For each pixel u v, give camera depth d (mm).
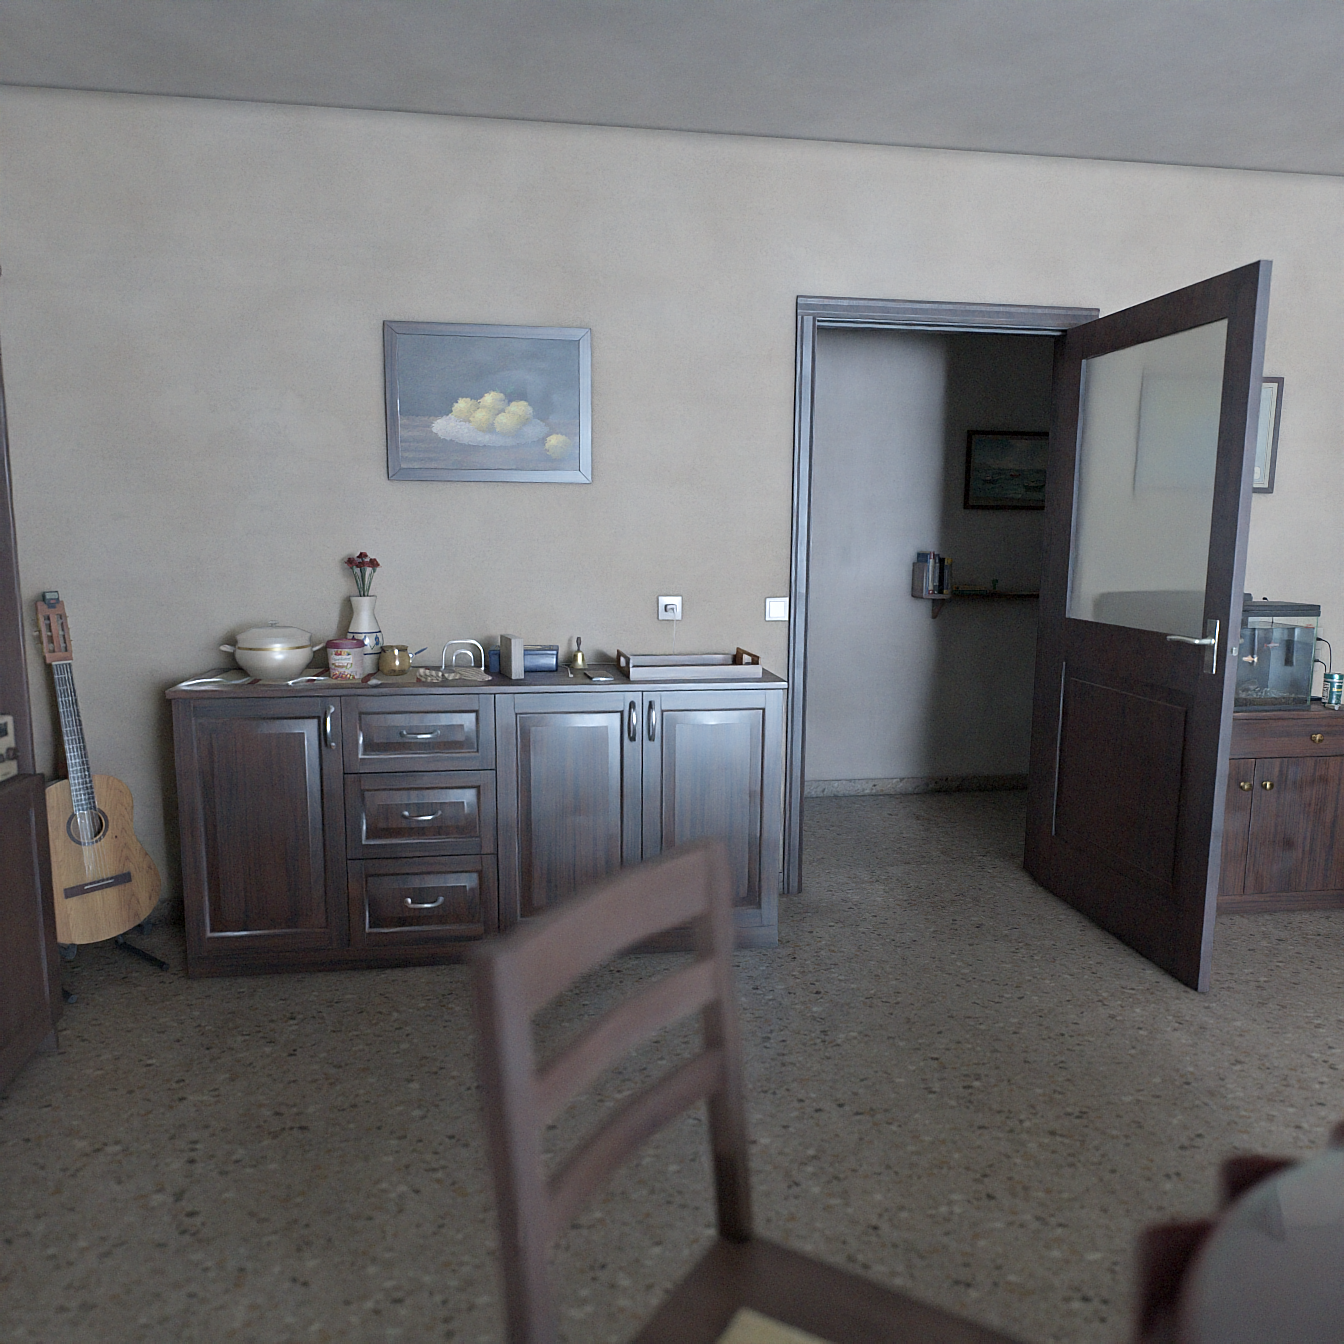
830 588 4890
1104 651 3330
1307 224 3623
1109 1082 2426
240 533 3226
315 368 3190
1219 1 2436
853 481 4833
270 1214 1936
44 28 2615
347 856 2955
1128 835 3218
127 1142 2159
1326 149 3365
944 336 4800
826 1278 1166
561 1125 2233
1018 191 3448
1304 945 3246
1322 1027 2706
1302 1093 2385
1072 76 2842
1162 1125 2251
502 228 3215
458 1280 1770
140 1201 1971
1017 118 3133
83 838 2977
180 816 2868
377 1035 2622
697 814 3100
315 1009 2761
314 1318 1683
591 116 3144
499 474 3305
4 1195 1985
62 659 2903
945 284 3456
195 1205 1960
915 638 4992
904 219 3403
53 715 3218
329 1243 1859
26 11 2529
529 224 3226
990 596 4861
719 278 3339
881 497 4865
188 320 3116
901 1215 1948
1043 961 3109
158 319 3102
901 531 4904
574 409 3316
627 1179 2049
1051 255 3497
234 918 2932
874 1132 2217
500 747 2978
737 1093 1217
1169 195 3531
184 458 3169
